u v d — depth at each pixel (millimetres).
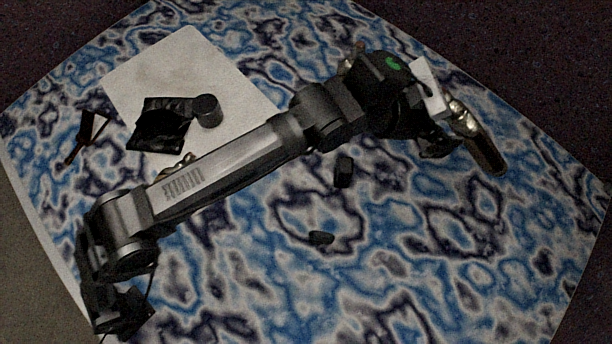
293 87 873
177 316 628
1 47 715
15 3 677
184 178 349
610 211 732
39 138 790
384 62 380
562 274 680
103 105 838
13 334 1233
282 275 672
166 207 336
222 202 733
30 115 822
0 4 650
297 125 368
